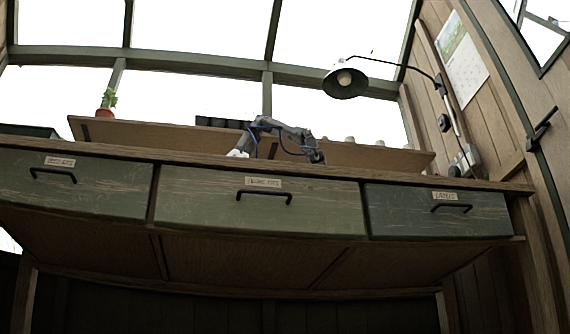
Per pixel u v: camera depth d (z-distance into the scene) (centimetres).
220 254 88.2
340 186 83.4
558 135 89.7
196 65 177.1
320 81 189.8
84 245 85.0
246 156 86.6
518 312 99.1
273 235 76.0
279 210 77.1
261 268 97.5
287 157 148.6
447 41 156.1
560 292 83.6
